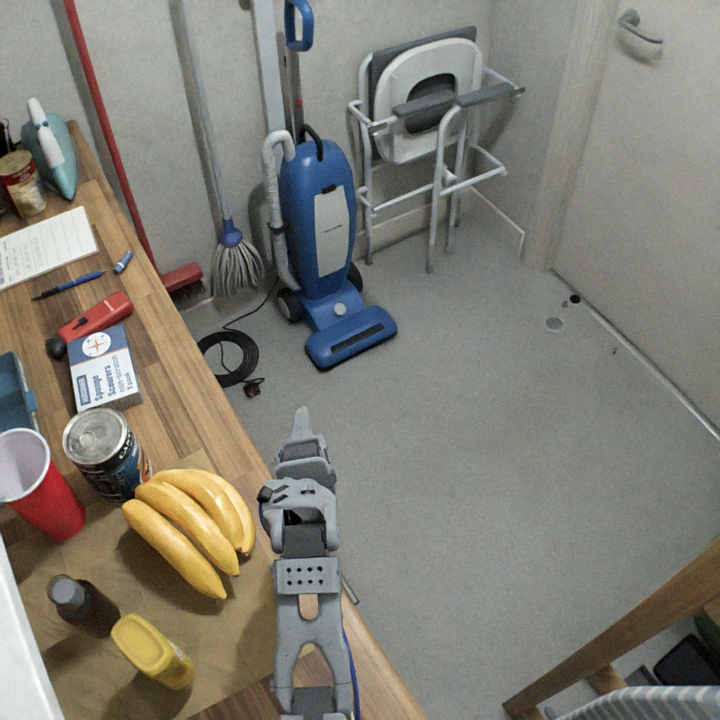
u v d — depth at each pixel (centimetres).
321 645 48.1
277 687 47.1
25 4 117.7
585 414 195.9
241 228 198.6
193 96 157.4
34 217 120.8
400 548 171.4
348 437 192.7
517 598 162.0
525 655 152.8
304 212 175.3
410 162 218.5
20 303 106.6
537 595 162.3
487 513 177.0
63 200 123.6
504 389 202.2
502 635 156.2
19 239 116.3
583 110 179.1
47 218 119.9
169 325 102.7
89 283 109.0
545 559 168.2
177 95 154.7
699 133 151.1
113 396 90.6
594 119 181.5
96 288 108.2
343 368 208.2
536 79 187.2
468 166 236.4
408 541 172.6
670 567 164.9
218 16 145.1
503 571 166.6
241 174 183.9
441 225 248.8
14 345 100.8
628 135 172.9
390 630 157.9
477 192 242.4
